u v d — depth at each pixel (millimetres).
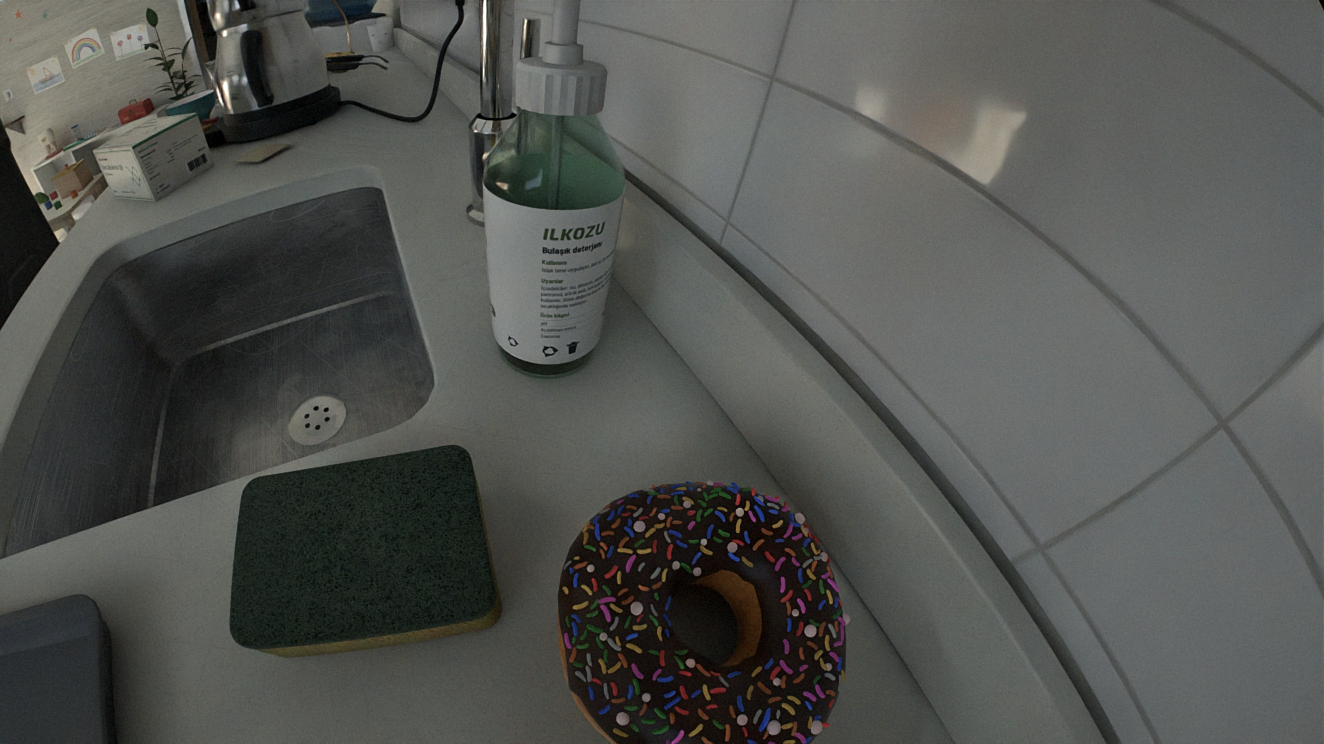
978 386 113
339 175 392
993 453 111
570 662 110
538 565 161
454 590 122
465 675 130
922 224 117
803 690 94
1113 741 61
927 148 105
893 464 134
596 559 124
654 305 250
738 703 93
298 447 370
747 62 156
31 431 169
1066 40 52
